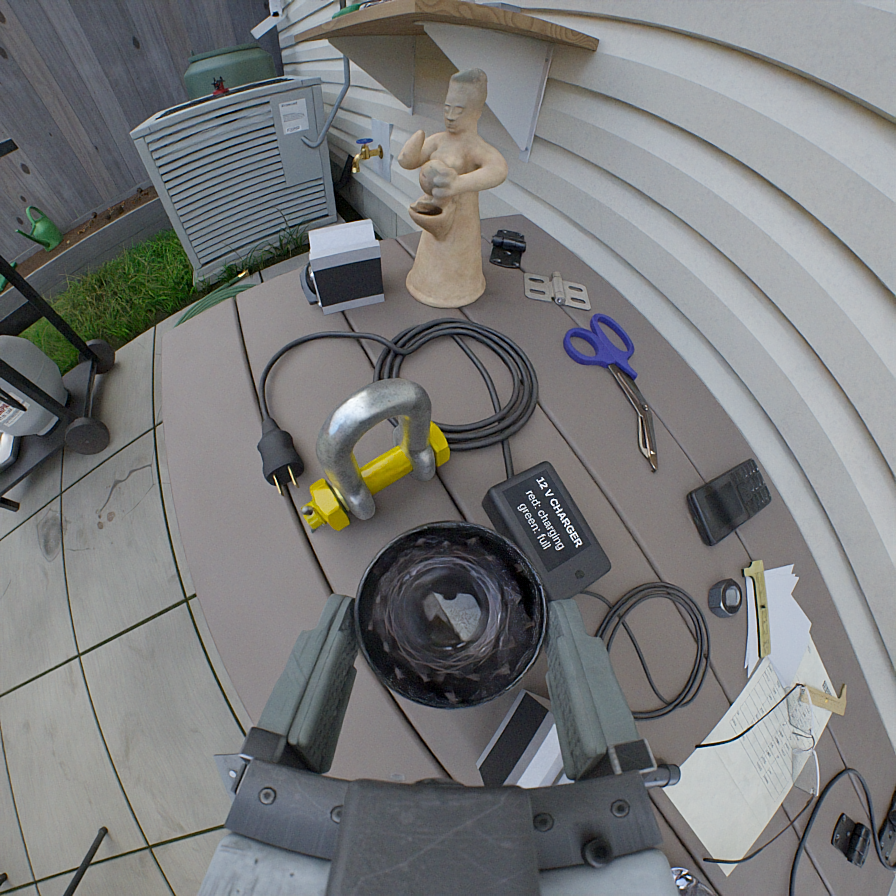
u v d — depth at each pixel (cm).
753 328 31.4
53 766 32.3
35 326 89.4
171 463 23.3
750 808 14.0
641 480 27.2
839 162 12.7
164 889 26.6
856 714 17.0
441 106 54.4
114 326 91.7
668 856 12.8
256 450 24.8
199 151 66.5
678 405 31.4
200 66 71.9
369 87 70.0
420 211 24.5
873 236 13.6
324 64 80.8
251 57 80.4
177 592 65.5
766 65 12.4
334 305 30.9
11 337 44.5
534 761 12.2
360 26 23.2
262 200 98.8
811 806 13.0
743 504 25.8
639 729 18.4
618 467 27.5
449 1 14.9
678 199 30.6
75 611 54.6
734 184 23.6
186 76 74.2
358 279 29.3
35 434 61.3
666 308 43.1
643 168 31.7
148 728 47.3
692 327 40.8
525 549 20.6
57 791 29.5
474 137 19.5
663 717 18.8
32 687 39.8
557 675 11.2
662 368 33.4
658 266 39.5
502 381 29.9
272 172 91.3
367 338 28.8
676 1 12.9
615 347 32.4
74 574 59.0
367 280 29.8
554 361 31.6
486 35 23.8
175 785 42.0
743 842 12.4
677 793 15.6
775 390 31.9
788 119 14.0
